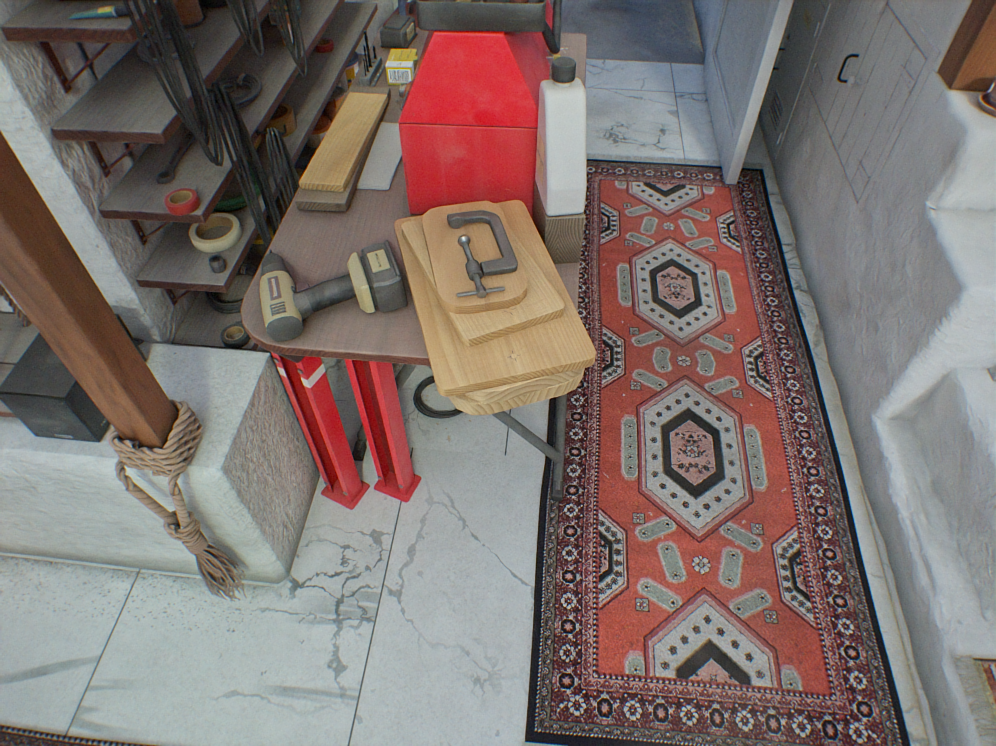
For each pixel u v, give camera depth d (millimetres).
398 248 1247
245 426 1285
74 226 1176
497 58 1052
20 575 1580
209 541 1415
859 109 1905
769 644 1463
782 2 2040
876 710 1373
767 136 2762
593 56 3293
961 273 1382
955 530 1478
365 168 1399
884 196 1727
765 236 2372
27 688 1414
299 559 1607
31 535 1504
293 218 1307
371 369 1328
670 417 1864
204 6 1354
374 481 1746
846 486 1718
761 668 1431
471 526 1662
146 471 1206
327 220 1302
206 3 1345
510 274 1031
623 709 1381
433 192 1260
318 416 1412
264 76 1500
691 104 2987
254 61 1549
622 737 1347
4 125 1023
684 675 1424
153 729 1365
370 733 1361
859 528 1650
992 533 1348
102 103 1104
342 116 1459
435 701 1401
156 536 1426
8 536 1527
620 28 3502
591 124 2878
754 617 1502
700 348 2029
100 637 1486
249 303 1154
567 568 1582
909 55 1639
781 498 1697
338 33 2028
